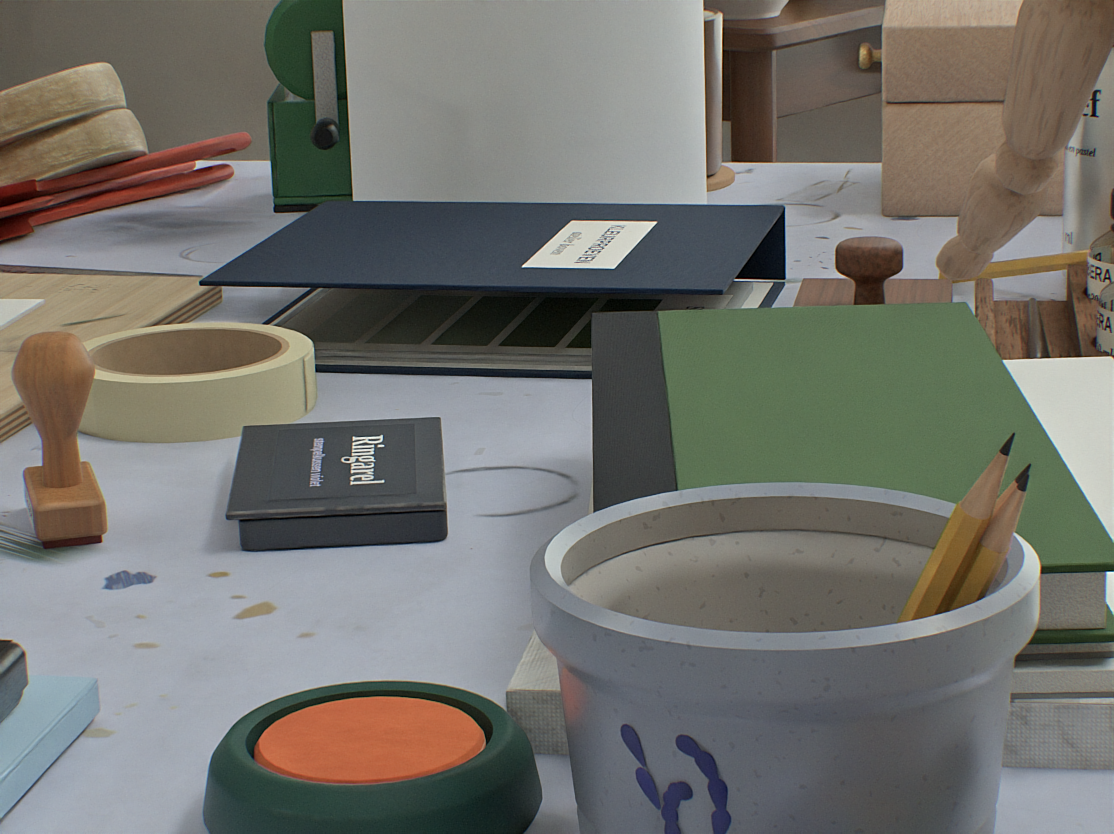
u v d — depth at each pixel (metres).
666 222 1.220
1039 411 0.911
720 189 1.506
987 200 0.525
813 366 0.892
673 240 1.181
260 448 0.968
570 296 1.226
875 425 0.820
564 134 1.303
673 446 0.805
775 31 2.347
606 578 0.643
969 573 0.589
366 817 0.644
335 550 0.897
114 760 0.726
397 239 1.202
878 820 0.578
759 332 0.941
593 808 0.606
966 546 0.583
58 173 1.460
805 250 1.339
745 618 0.664
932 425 0.818
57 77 1.458
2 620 0.839
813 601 0.662
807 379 0.876
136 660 0.800
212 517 0.937
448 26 1.294
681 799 0.581
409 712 0.697
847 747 0.570
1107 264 1.103
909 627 0.563
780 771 0.571
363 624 0.825
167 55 3.520
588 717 0.596
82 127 1.471
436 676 0.779
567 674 0.602
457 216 1.250
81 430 1.048
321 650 0.804
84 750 0.733
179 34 3.497
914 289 1.149
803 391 0.861
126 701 0.768
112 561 0.893
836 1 2.523
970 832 0.598
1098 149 1.180
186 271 1.339
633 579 0.649
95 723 0.752
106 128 1.482
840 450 0.795
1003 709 0.600
